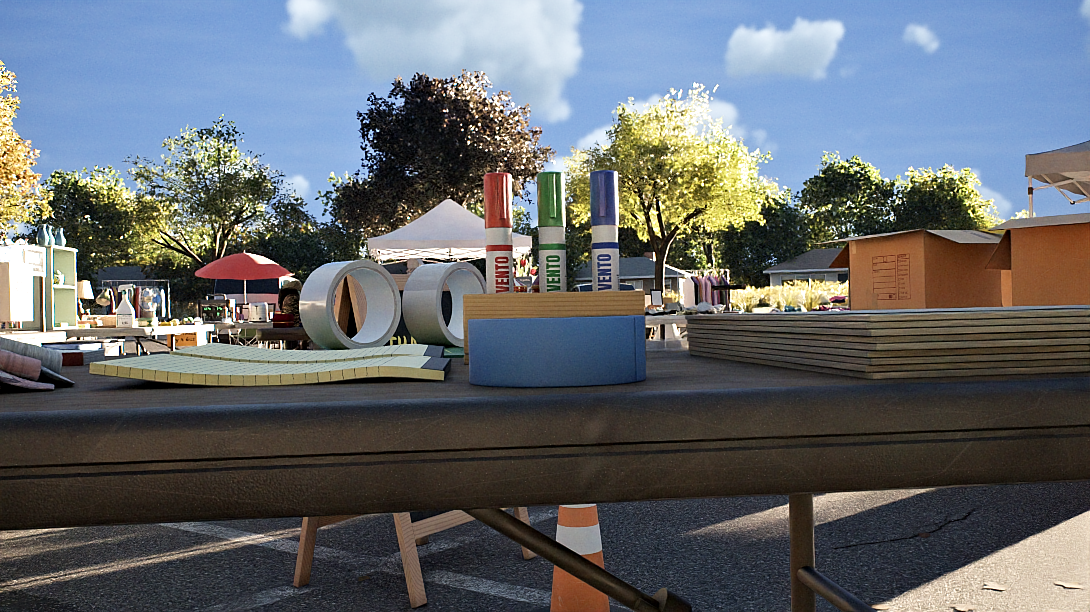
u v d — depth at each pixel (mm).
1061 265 4488
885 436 457
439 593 2701
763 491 451
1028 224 4413
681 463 444
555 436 438
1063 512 3550
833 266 5884
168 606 2637
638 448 444
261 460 425
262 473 423
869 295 5532
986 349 517
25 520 413
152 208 41312
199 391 530
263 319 9231
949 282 5180
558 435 438
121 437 417
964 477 461
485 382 518
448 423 433
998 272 5301
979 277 5253
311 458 427
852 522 3465
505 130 45826
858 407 454
